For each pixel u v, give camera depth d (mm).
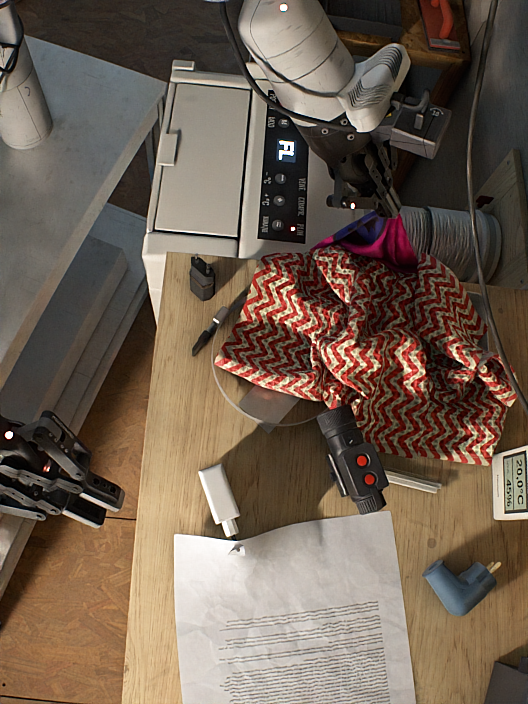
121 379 1519
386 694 597
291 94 467
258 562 610
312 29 422
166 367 673
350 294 673
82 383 1354
